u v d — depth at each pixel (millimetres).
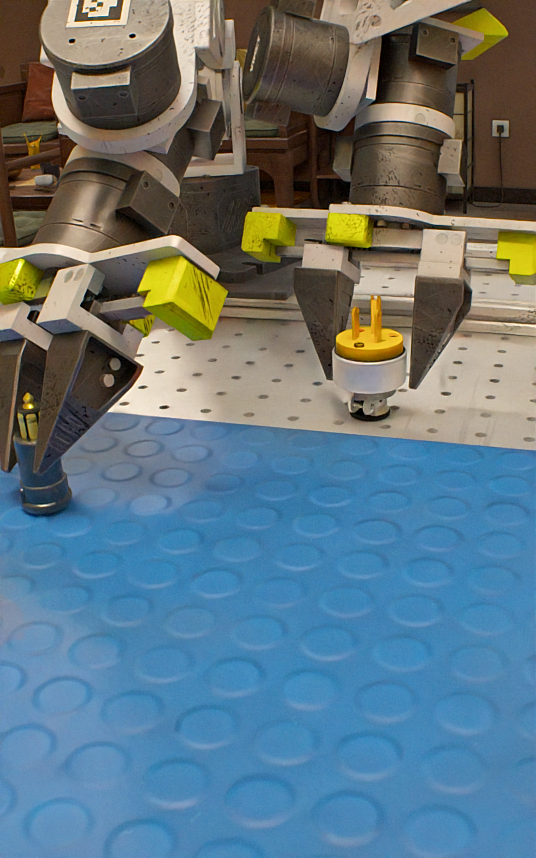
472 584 357
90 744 286
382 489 431
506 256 496
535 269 492
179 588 365
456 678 307
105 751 283
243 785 268
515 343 610
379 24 470
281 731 289
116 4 375
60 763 278
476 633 329
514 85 4580
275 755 279
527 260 492
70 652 330
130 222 422
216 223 708
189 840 249
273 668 318
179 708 301
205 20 422
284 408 530
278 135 4365
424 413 515
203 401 544
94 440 493
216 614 348
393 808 256
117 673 318
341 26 497
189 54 420
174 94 408
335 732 287
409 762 273
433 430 498
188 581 369
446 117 506
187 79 415
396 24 471
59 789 268
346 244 512
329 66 486
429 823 250
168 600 358
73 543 399
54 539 402
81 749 284
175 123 411
